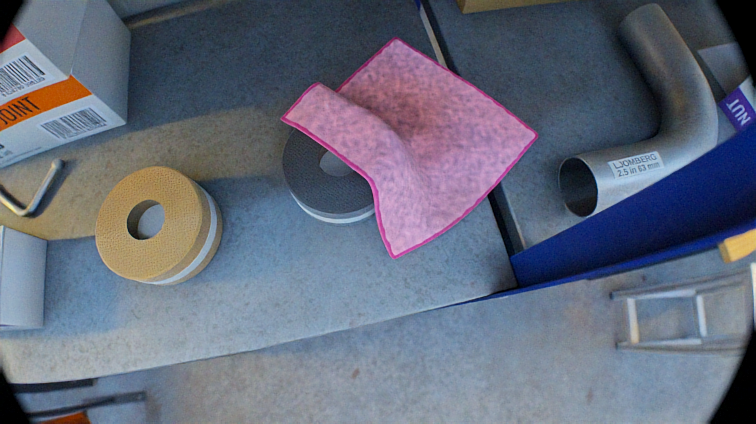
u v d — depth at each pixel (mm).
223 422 1593
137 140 397
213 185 377
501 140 385
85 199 374
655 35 373
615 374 1624
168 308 336
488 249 349
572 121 395
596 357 1655
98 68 361
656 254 128
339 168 348
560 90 409
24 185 382
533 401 1601
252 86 417
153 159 388
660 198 155
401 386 1640
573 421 1563
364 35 439
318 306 335
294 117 345
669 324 1689
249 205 369
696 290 1602
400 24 444
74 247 357
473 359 1672
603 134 389
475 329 1717
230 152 389
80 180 382
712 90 411
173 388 1643
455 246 351
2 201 367
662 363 1627
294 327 329
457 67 421
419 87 408
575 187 369
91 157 392
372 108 400
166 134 399
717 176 122
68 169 387
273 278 344
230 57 432
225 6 462
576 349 1671
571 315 1725
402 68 417
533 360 1662
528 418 1577
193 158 388
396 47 428
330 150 329
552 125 393
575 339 1687
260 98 411
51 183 378
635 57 405
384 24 444
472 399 1614
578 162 357
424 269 344
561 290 1766
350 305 335
